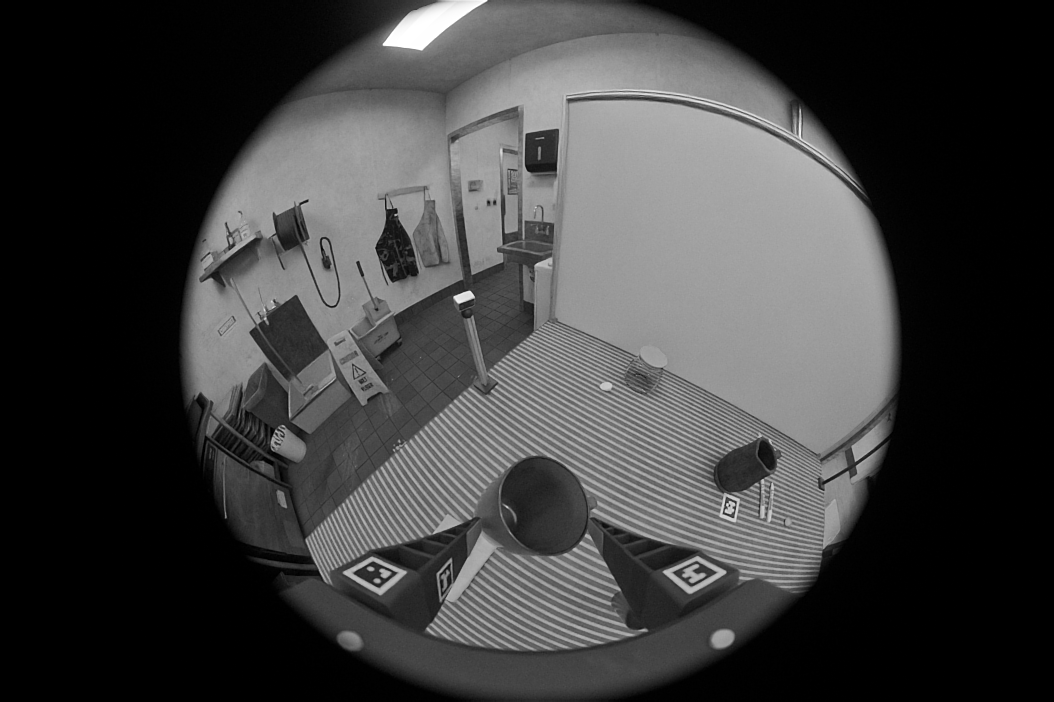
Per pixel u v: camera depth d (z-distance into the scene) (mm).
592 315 767
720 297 428
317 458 785
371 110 500
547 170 1100
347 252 1185
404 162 1149
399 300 1938
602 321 754
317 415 958
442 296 2463
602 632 118
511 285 2804
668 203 382
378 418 1171
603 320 749
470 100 882
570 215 575
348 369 1083
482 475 413
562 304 825
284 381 898
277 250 556
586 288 713
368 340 1368
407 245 1646
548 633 127
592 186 472
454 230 2124
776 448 365
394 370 1538
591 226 560
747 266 328
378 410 1222
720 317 456
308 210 658
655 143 290
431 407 1308
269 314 653
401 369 1554
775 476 292
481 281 2919
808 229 138
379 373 1496
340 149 566
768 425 445
